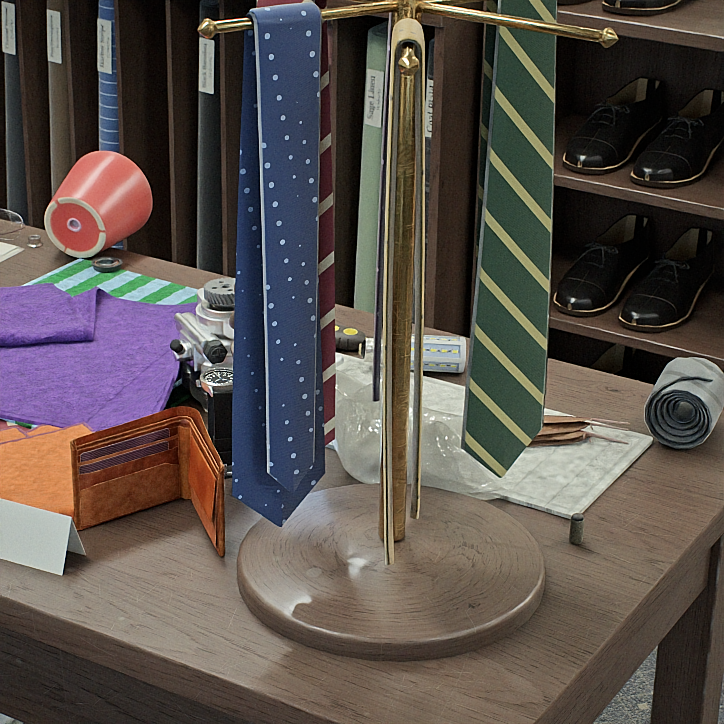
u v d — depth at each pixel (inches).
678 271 127.68
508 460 59.87
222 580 59.15
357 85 130.11
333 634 55.26
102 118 140.27
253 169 51.88
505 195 55.53
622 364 140.48
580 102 135.20
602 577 59.77
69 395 70.30
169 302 79.04
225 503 63.67
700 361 69.05
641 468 66.59
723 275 134.19
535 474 65.67
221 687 54.33
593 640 56.45
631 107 126.55
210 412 65.50
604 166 123.20
